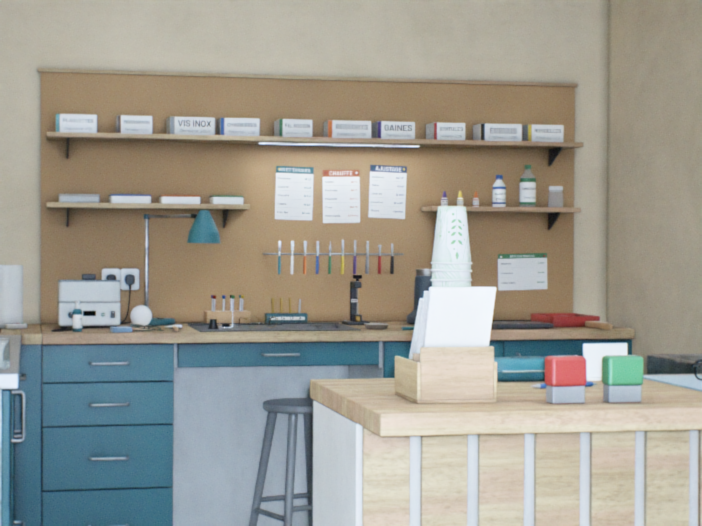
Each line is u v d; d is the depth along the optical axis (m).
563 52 6.144
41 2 5.703
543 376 2.873
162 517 5.202
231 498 5.865
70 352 5.126
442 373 2.460
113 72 5.744
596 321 5.605
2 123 5.681
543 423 2.369
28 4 5.693
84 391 5.138
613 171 6.124
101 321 5.423
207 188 5.831
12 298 5.549
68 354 5.125
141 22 5.783
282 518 5.445
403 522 2.488
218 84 5.833
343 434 2.581
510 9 6.093
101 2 5.750
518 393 2.637
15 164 5.693
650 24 5.766
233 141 5.737
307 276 5.921
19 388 5.095
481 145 5.906
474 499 2.526
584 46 6.163
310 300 5.925
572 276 6.153
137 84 5.768
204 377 5.834
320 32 5.931
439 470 2.500
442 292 2.426
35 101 5.705
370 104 5.962
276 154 5.886
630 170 5.952
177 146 5.804
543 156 6.117
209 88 5.826
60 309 5.392
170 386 5.200
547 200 6.124
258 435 5.883
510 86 6.083
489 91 6.064
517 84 6.084
